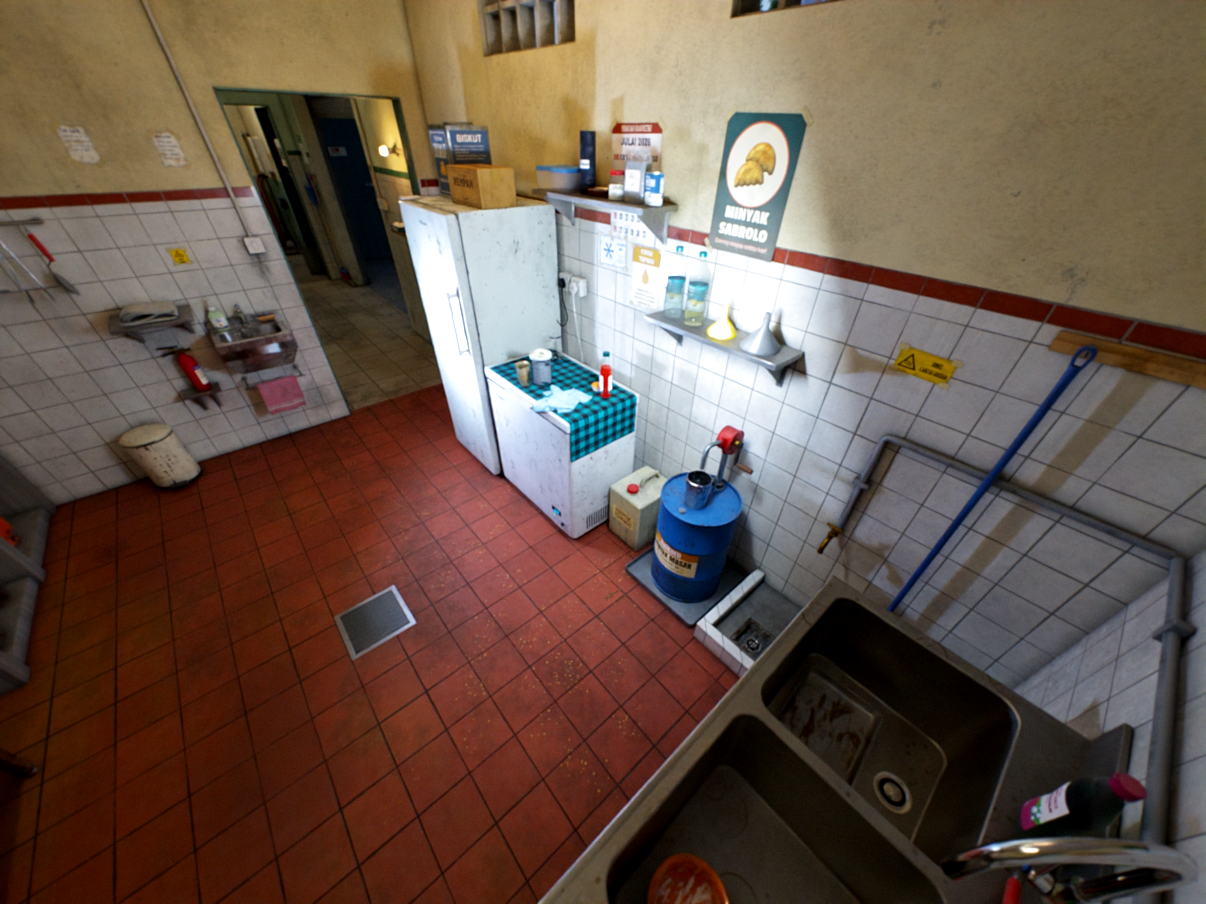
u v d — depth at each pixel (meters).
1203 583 0.972
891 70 1.129
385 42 2.647
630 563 2.384
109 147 2.172
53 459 2.573
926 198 1.180
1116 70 0.880
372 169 3.991
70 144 2.093
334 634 2.048
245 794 1.556
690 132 1.601
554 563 2.410
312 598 2.200
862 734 1.189
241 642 2.007
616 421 2.211
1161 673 0.844
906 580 1.677
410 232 2.333
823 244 1.418
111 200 2.255
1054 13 0.908
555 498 2.444
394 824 1.499
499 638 2.050
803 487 1.860
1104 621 1.262
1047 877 0.599
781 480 1.933
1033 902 0.734
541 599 2.224
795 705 1.246
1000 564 1.407
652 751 1.692
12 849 1.427
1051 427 1.177
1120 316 1.007
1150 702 0.874
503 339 2.468
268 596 2.204
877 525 1.675
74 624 2.060
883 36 1.115
